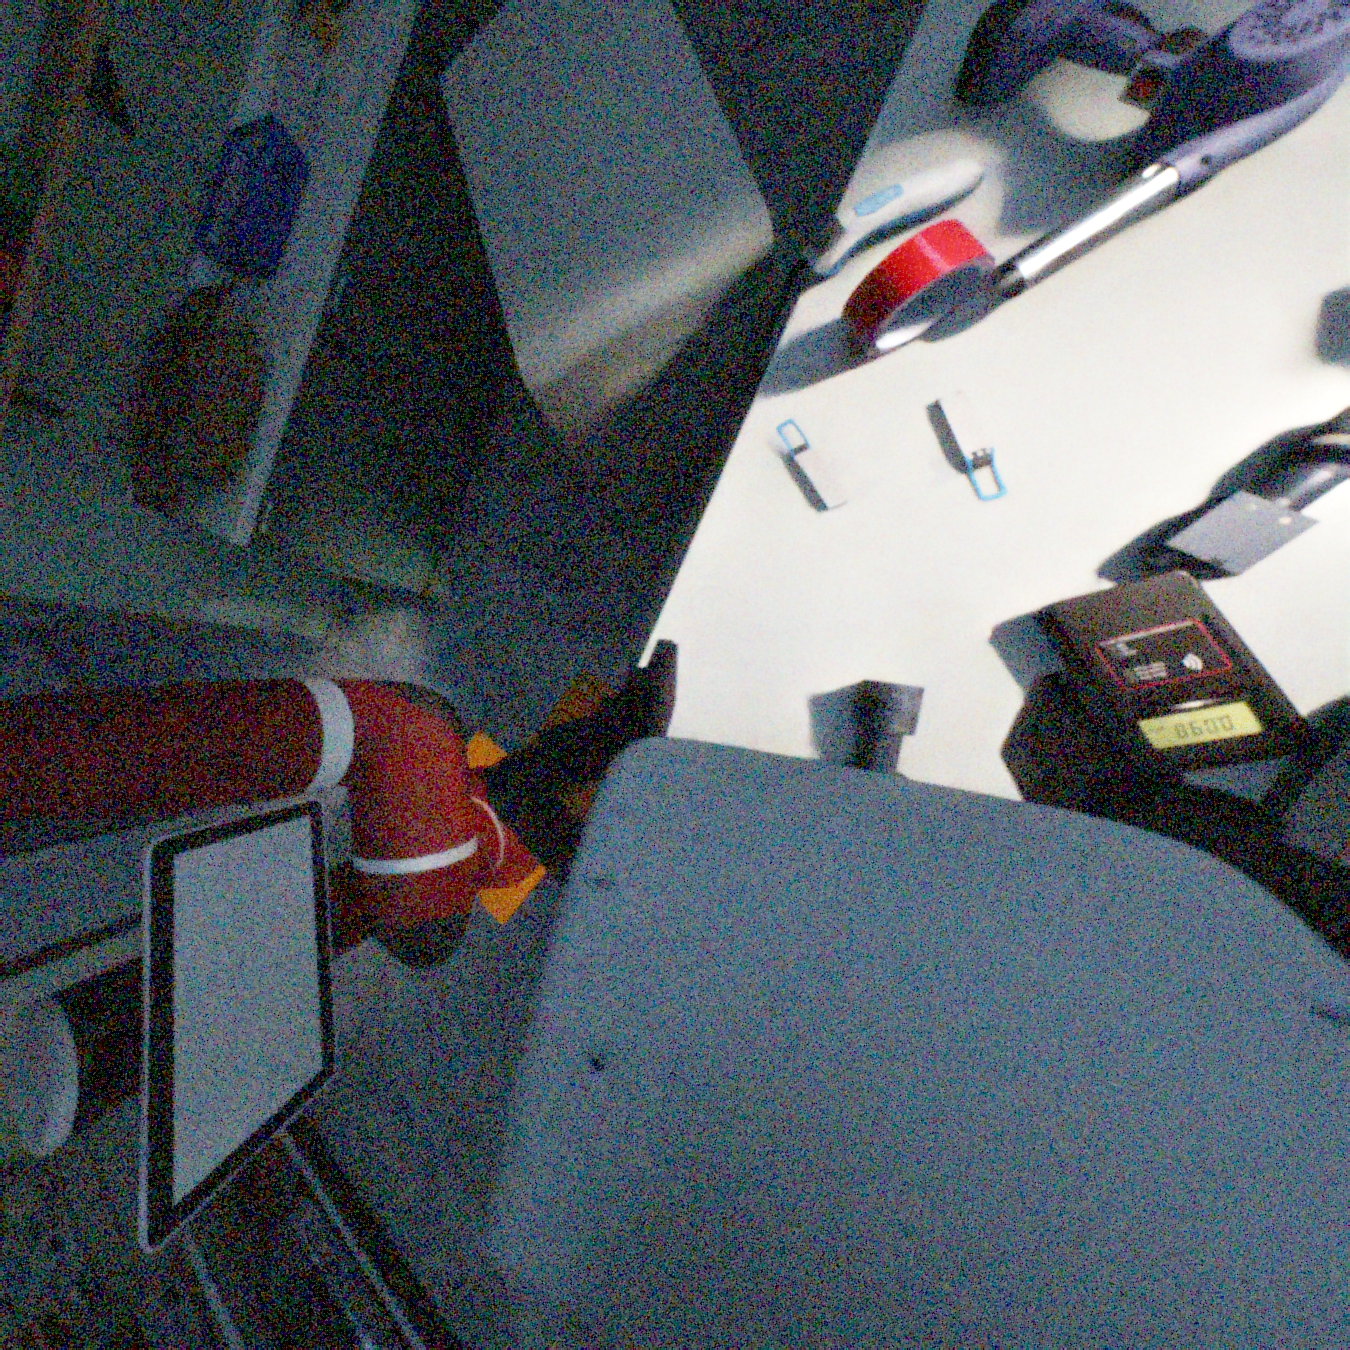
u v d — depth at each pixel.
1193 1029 0.052
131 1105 2.106
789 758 0.102
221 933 0.351
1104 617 0.367
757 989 0.062
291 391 1.085
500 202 0.813
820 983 0.061
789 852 0.079
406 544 1.621
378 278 1.167
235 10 1.106
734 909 0.072
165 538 1.413
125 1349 1.332
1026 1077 0.050
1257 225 0.365
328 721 0.379
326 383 1.160
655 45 0.690
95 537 1.271
